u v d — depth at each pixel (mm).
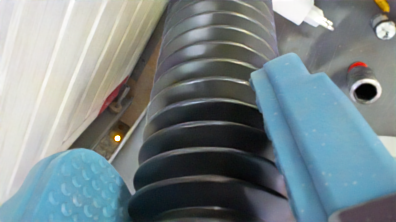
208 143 90
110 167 97
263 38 123
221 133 88
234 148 90
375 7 397
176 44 118
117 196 96
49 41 396
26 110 460
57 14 373
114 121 1077
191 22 120
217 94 99
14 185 632
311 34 433
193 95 100
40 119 540
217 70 104
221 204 80
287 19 430
